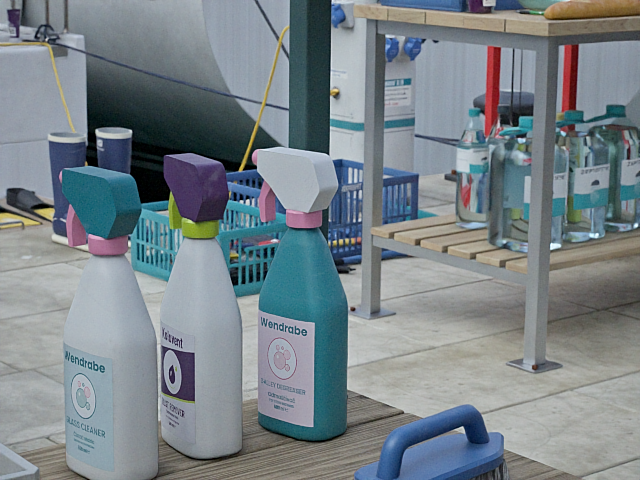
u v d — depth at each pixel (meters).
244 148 8.654
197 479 1.334
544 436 3.377
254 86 8.047
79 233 1.335
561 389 3.704
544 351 3.874
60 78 7.553
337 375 1.425
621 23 3.813
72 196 1.310
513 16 3.815
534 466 1.375
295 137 1.498
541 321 3.848
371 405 1.535
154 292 4.564
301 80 1.480
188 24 7.888
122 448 1.301
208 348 1.355
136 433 1.305
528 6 3.964
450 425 1.278
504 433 3.393
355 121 5.710
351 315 4.340
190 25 7.878
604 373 3.834
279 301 1.419
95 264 1.296
